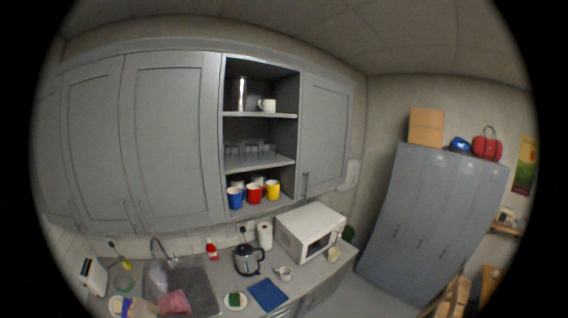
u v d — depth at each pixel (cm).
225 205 57.9
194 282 66.4
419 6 28.0
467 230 39.0
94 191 22.5
